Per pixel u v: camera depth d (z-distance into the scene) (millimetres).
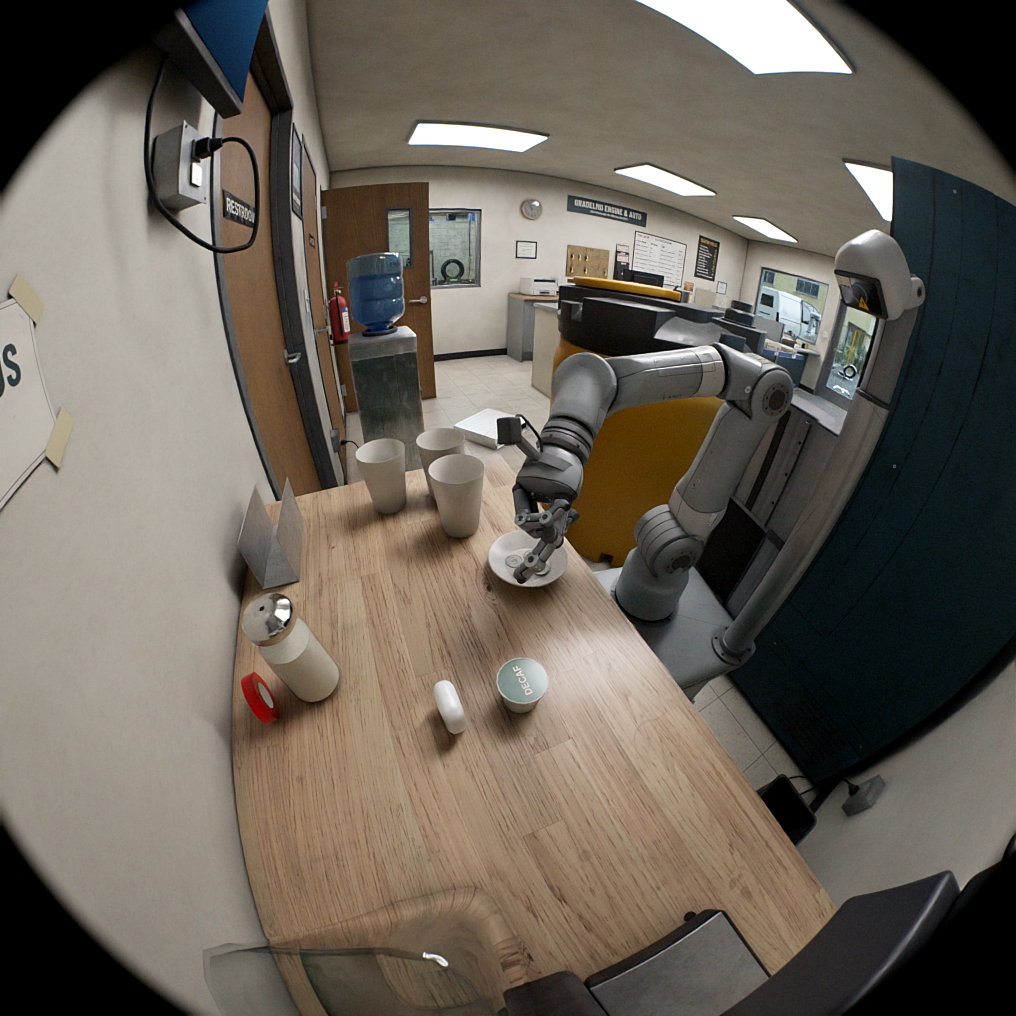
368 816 237
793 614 919
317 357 1689
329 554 504
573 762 293
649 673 371
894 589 585
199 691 249
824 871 320
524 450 350
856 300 228
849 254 195
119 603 170
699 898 167
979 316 226
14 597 57
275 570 465
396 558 506
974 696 298
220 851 147
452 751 299
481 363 4600
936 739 354
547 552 333
